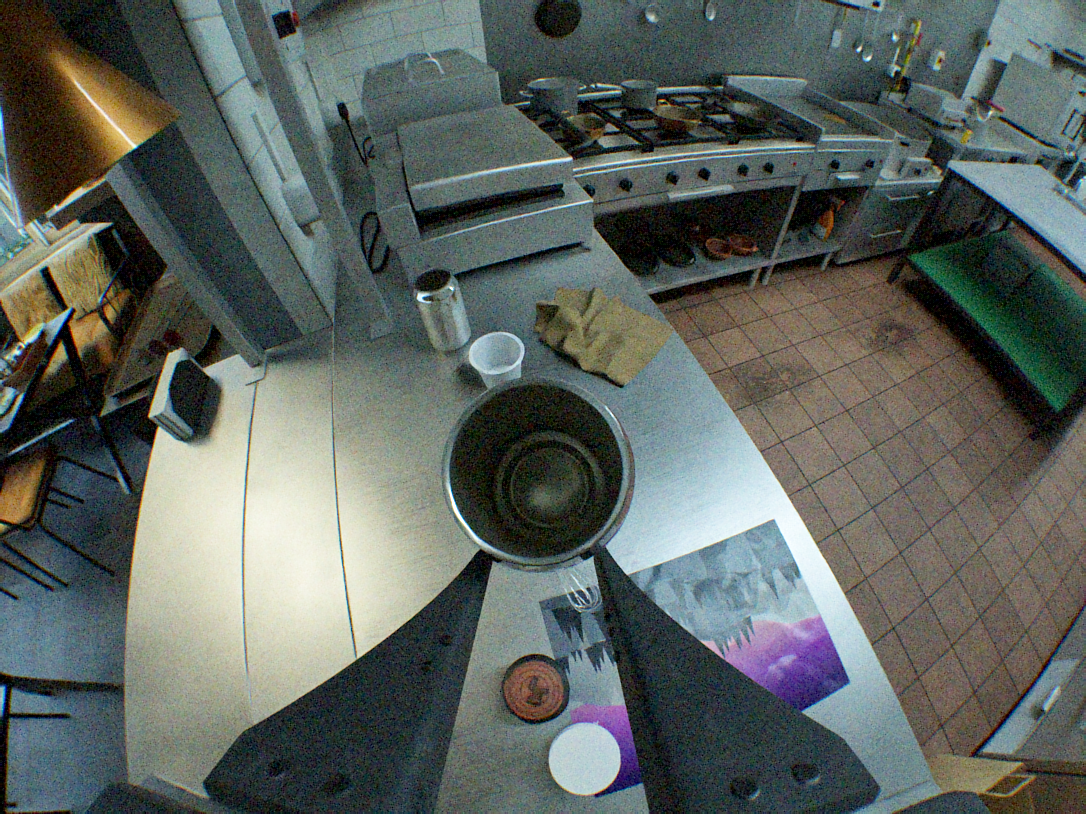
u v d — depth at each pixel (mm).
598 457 230
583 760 299
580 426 203
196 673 357
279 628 397
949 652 943
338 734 55
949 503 1252
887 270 2107
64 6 153
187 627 390
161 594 413
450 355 623
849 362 1702
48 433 1315
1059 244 991
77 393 1986
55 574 1242
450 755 323
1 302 1452
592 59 1498
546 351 615
